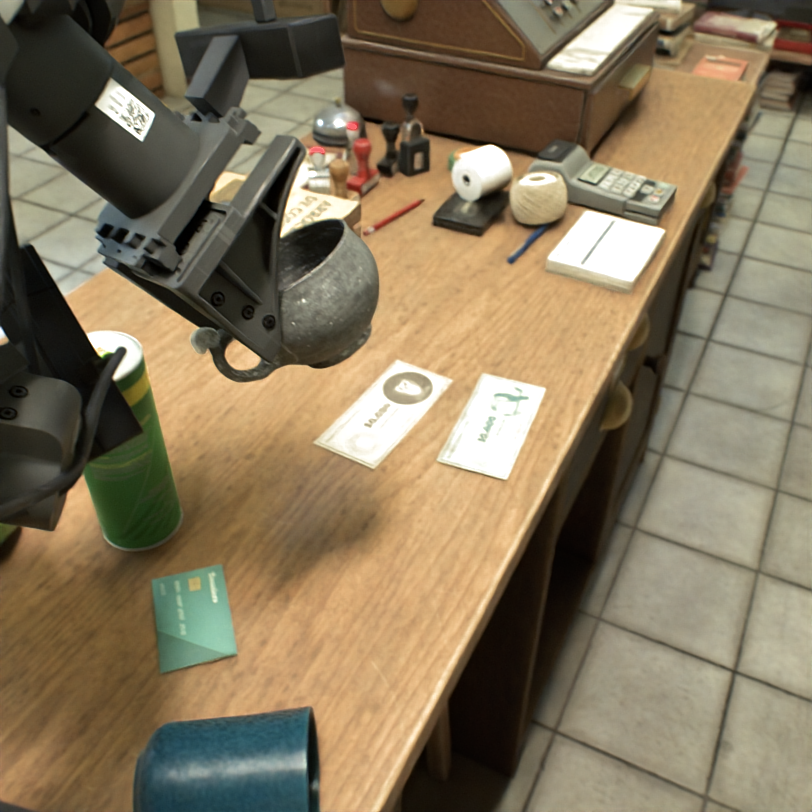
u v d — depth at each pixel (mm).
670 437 2250
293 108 3959
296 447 812
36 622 656
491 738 1485
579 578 1758
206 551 713
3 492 378
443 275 1054
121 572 695
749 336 2611
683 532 1996
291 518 743
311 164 1277
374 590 685
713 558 1938
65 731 589
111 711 601
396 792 580
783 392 2404
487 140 1334
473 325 972
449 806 1498
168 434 823
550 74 1230
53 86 379
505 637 1293
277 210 447
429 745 1455
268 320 475
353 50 1347
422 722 599
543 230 1136
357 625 659
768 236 3096
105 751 578
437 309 996
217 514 745
